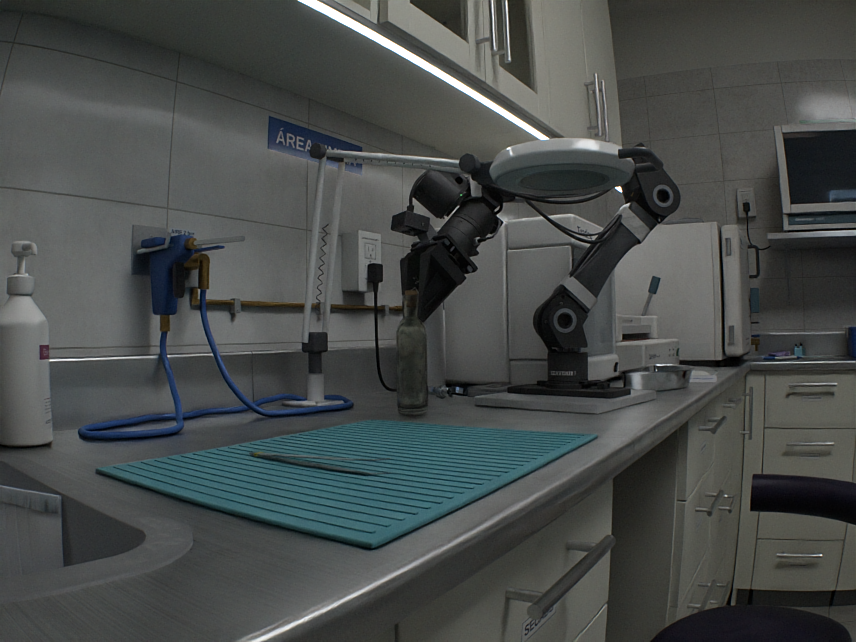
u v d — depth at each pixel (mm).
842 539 1768
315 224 988
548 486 466
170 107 877
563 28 1448
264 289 1044
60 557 394
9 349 562
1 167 649
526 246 1210
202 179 934
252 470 504
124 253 819
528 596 433
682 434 1059
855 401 1776
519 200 971
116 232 807
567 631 555
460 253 915
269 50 913
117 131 801
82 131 752
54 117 712
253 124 1022
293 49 917
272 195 1061
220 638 218
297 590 272
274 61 957
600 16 1738
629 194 1049
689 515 1091
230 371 936
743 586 1958
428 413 908
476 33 1061
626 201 1043
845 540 1761
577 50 1525
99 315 784
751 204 2281
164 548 312
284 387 1031
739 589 2020
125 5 705
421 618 351
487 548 373
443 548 337
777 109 2241
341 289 1210
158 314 819
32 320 581
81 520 387
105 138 785
